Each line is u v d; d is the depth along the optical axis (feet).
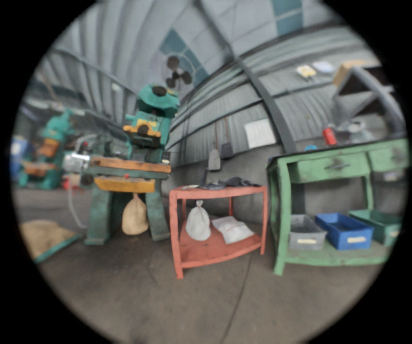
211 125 6.130
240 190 1.530
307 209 1.761
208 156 5.868
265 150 3.203
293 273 0.552
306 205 1.819
